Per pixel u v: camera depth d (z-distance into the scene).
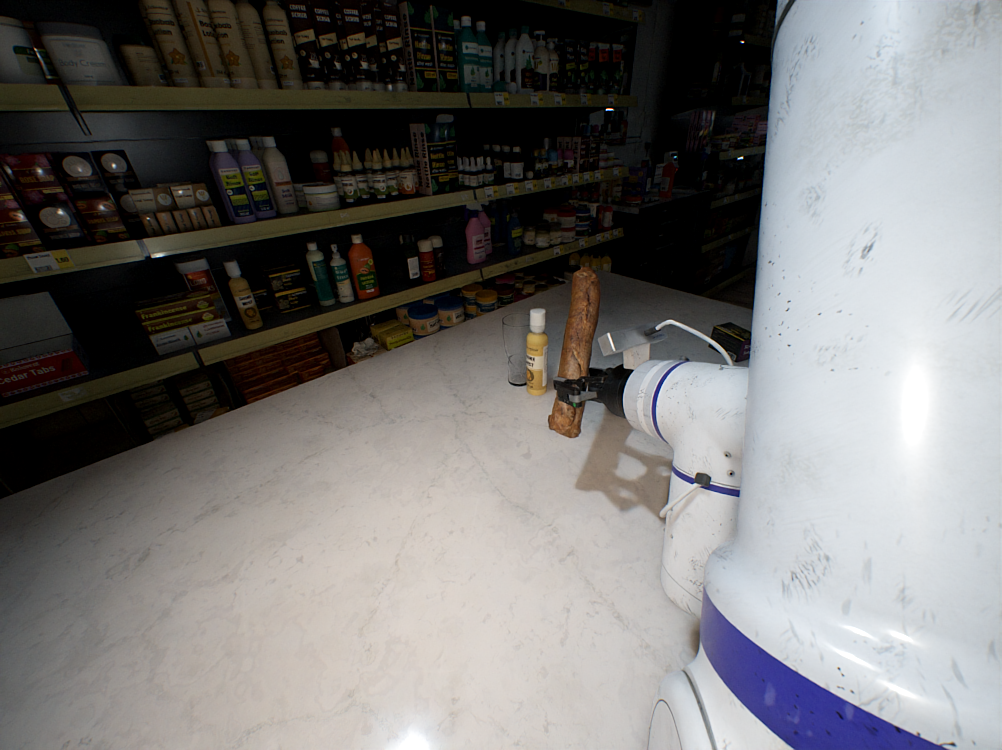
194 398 1.321
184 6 0.897
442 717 0.438
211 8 0.928
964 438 0.134
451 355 1.113
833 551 0.155
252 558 0.605
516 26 1.788
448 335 1.217
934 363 0.139
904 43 0.154
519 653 0.489
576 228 2.043
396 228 1.773
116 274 1.239
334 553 0.609
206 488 0.725
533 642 0.499
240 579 0.578
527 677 0.468
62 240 0.915
